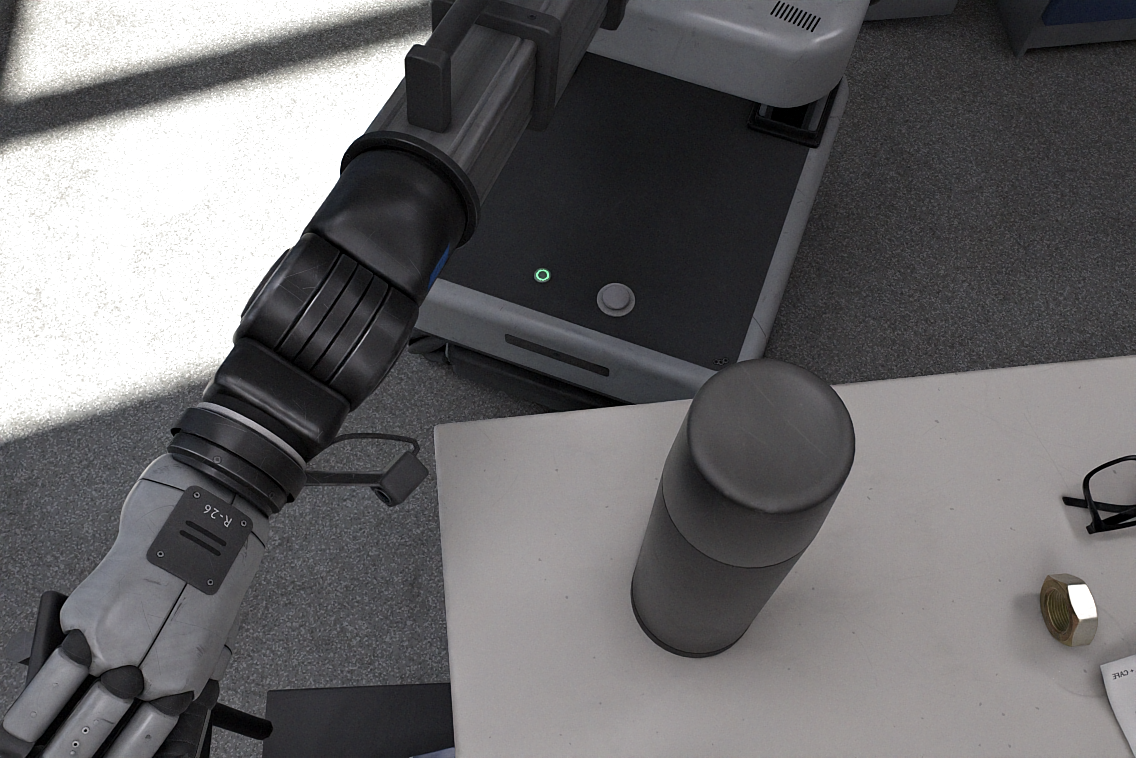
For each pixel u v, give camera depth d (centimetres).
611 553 70.7
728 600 55.0
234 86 180.2
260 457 48.3
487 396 155.9
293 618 141.0
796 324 162.4
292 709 92.6
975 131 179.6
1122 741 66.2
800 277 166.1
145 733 44.0
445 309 134.6
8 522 146.0
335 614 141.4
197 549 46.6
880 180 174.7
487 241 136.6
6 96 178.0
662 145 144.0
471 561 70.2
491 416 154.5
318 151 174.7
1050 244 169.9
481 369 146.1
